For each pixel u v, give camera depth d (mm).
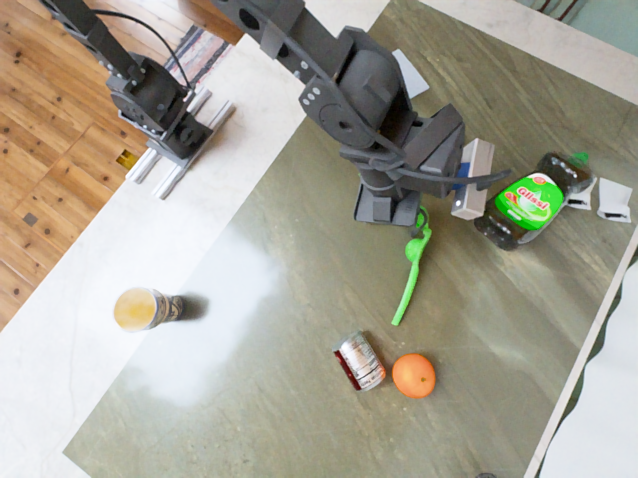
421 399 546
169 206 633
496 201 561
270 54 236
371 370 495
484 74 684
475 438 531
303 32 220
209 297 591
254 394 553
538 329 567
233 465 530
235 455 533
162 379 561
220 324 580
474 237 606
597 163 634
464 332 569
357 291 588
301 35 219
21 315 592
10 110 1510
